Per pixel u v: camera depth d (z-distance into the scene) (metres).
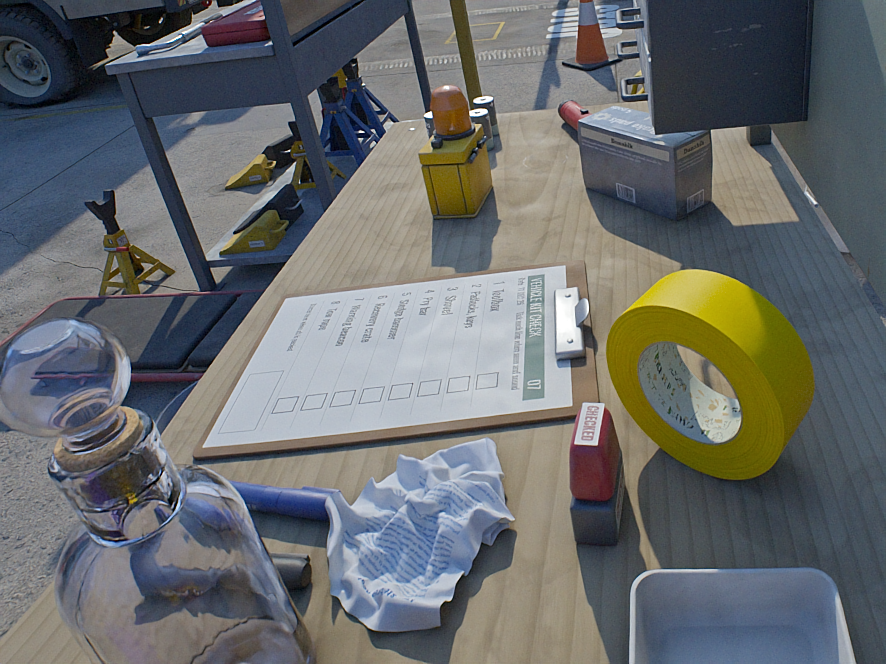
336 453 0.535
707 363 0.583
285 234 2.437
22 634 0.426
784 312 0.635
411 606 0.397
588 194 0.894
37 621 0.431
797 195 0.835
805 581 0.377
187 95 2.023
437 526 0.446
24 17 4.670
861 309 0.628
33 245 2.819
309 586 0.433
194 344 1.914
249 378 0.620
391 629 0.399
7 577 1.407
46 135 4.251
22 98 4.907
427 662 0.384
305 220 2.523
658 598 0.388
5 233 2.959
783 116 0.614
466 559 0.434
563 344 0.603
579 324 0.622
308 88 2.086
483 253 0.785
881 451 0.485
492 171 0.993
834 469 0.475
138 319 2.040
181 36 2.107
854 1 0.475
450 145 0.845
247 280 2.389
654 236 0.780
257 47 1.942
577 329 0.620
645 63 0.649
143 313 2.068
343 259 0.805
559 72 4.315
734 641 0.375
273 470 0.525
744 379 0.421
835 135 0.540
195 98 2.027
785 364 0.425
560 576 0.425
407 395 0.579
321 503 0.471
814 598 0.377
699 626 0.384
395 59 5.017
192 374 1.803
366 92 3.235
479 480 0.485
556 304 0.658
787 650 0.367
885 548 0.418
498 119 1.194
